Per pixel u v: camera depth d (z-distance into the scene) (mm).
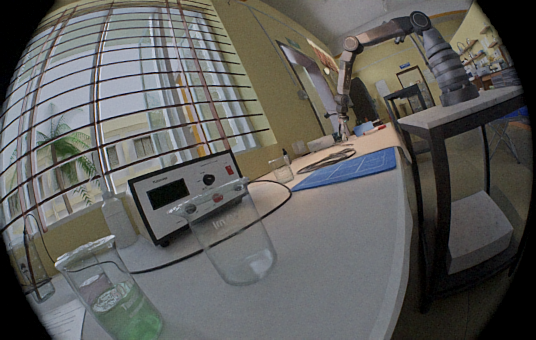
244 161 907
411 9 1691
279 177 557
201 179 302
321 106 4054
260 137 1214
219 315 65
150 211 216
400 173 146
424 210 913
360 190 161
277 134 1157
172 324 59
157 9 775
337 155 463
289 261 99
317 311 52
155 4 753
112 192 350
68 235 266
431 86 3515
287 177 485
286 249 116
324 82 2406
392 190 123
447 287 239
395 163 170
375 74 4905
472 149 975
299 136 1348
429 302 272
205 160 319
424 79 3614
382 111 5279
